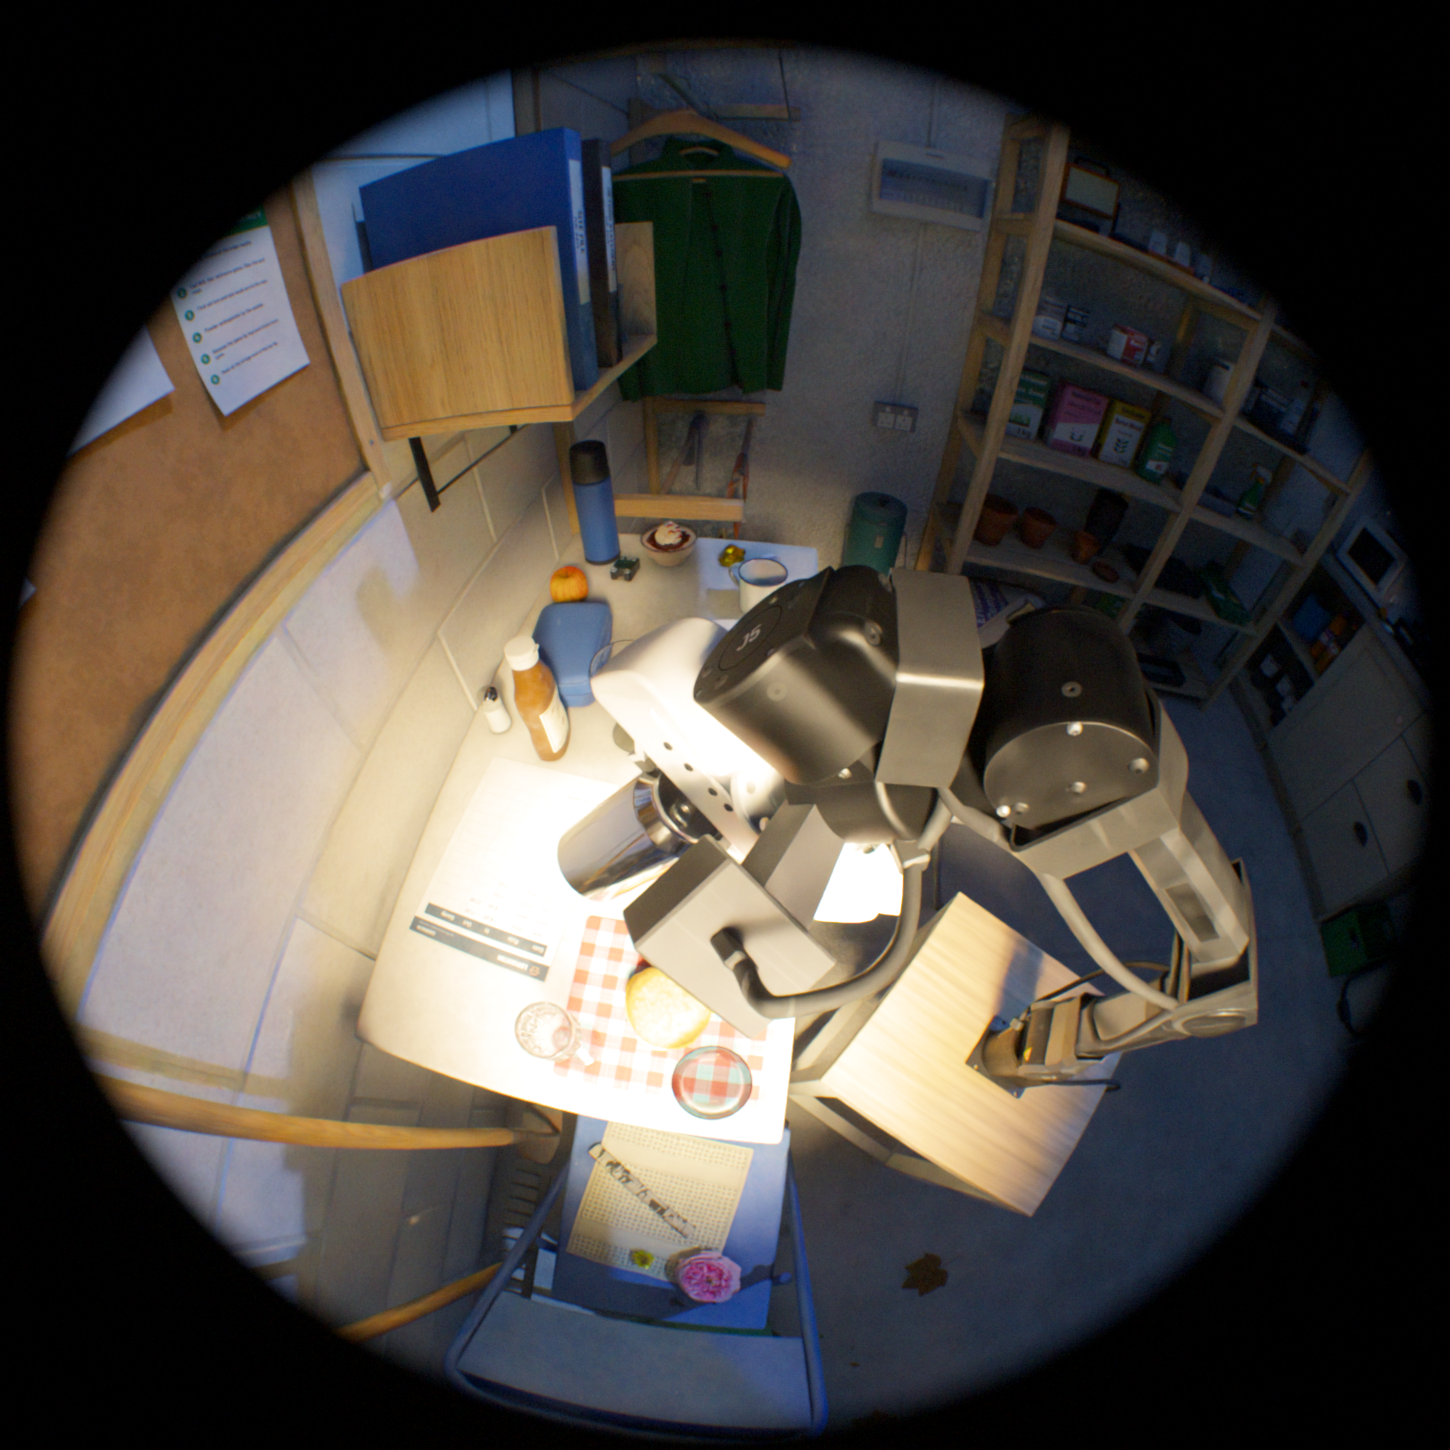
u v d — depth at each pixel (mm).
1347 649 1158
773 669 161
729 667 181
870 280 1210
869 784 190
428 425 507
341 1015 544
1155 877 169
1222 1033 223
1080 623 144
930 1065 557
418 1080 711
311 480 416
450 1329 603
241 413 298
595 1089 529
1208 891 165
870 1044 578
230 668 375
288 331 308
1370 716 1049
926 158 806
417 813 743
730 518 1137
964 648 153
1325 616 1377
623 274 629
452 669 814
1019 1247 809
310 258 280
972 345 1277
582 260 410
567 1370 307
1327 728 1279
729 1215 632
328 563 495
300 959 480
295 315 306
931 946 651
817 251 1159
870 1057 568
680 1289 549
